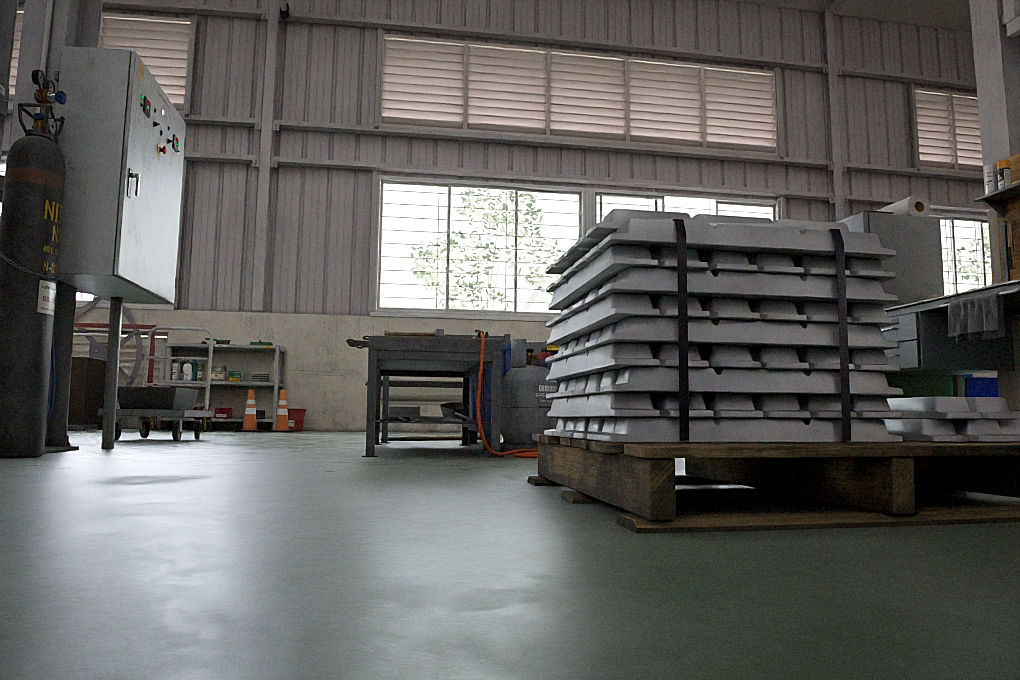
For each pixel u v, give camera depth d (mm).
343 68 9534
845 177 10603
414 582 816
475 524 1270
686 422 1384
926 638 607
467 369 4723
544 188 9713
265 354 8855
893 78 10837
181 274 8923
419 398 9202
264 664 536
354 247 9355
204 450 3727
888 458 1285
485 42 9903
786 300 1493
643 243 1433
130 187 3267
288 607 699
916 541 1102
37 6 3294
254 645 580
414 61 9621
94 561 892
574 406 1687
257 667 529
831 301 1508
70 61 3219
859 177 10642
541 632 629
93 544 1008
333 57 9542
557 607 714
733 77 10409
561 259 1824
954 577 845
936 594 762
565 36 9933
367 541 1082
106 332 8611
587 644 596
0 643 562
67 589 746
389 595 754
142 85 3377
